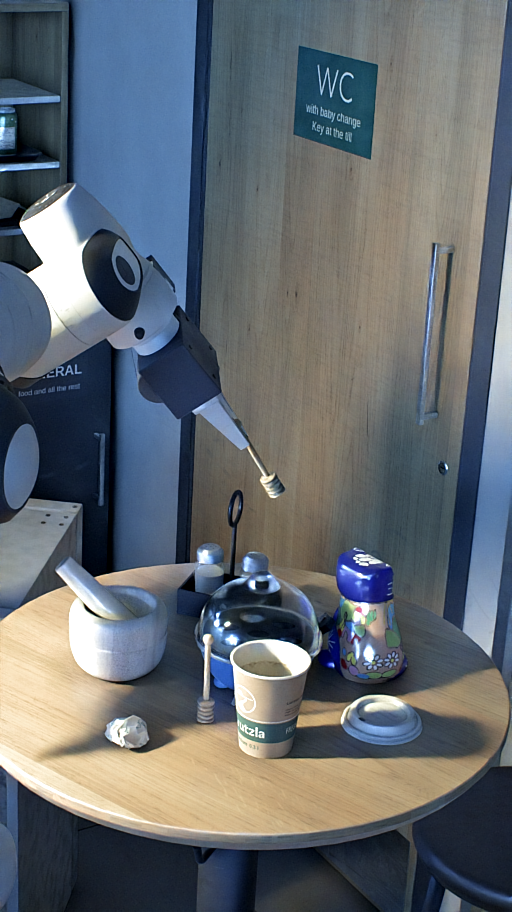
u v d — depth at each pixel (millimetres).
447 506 2876
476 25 2616
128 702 1889
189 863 3405
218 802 1703
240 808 1694
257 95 3216
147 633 1901
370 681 1956
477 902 2142
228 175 3358
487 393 2727
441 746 1831
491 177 2641
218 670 1903
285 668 1819
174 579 2205
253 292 3341
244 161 3295
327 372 3146
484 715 1901
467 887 2145
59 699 1887
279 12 3104
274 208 3224
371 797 1726
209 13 3327
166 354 1716
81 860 3396
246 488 3486
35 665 1960
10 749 1780
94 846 3445
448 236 2761
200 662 1988
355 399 3077
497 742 1845
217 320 3487
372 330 2995
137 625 1894
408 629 2099
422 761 1799
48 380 3840
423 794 1736
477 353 2734
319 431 3202
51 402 3865
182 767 1763
